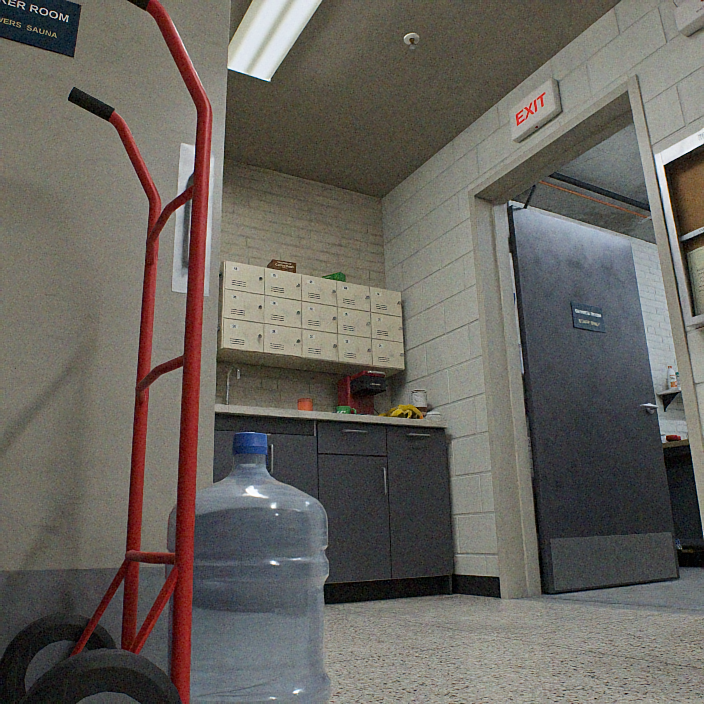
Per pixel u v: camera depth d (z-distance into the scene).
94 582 1.267
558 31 3.038
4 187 1.373
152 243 1.195
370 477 3.276
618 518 3.521
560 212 5.474
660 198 2.568
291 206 4.194
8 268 1.337
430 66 3.269
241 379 3.726
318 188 4.334
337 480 3.182
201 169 1.006
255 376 3.773
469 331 3.570
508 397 3.379
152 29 1.655
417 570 3.271
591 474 3.504
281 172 4.216
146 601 1.306
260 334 3.544
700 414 2.328
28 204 1.390
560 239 3.878
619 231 5.847
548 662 1.579
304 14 2.801
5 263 1.336
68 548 1.261
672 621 2.128
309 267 4.145
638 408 3.835
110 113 1.322
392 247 4.385
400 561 3.237
